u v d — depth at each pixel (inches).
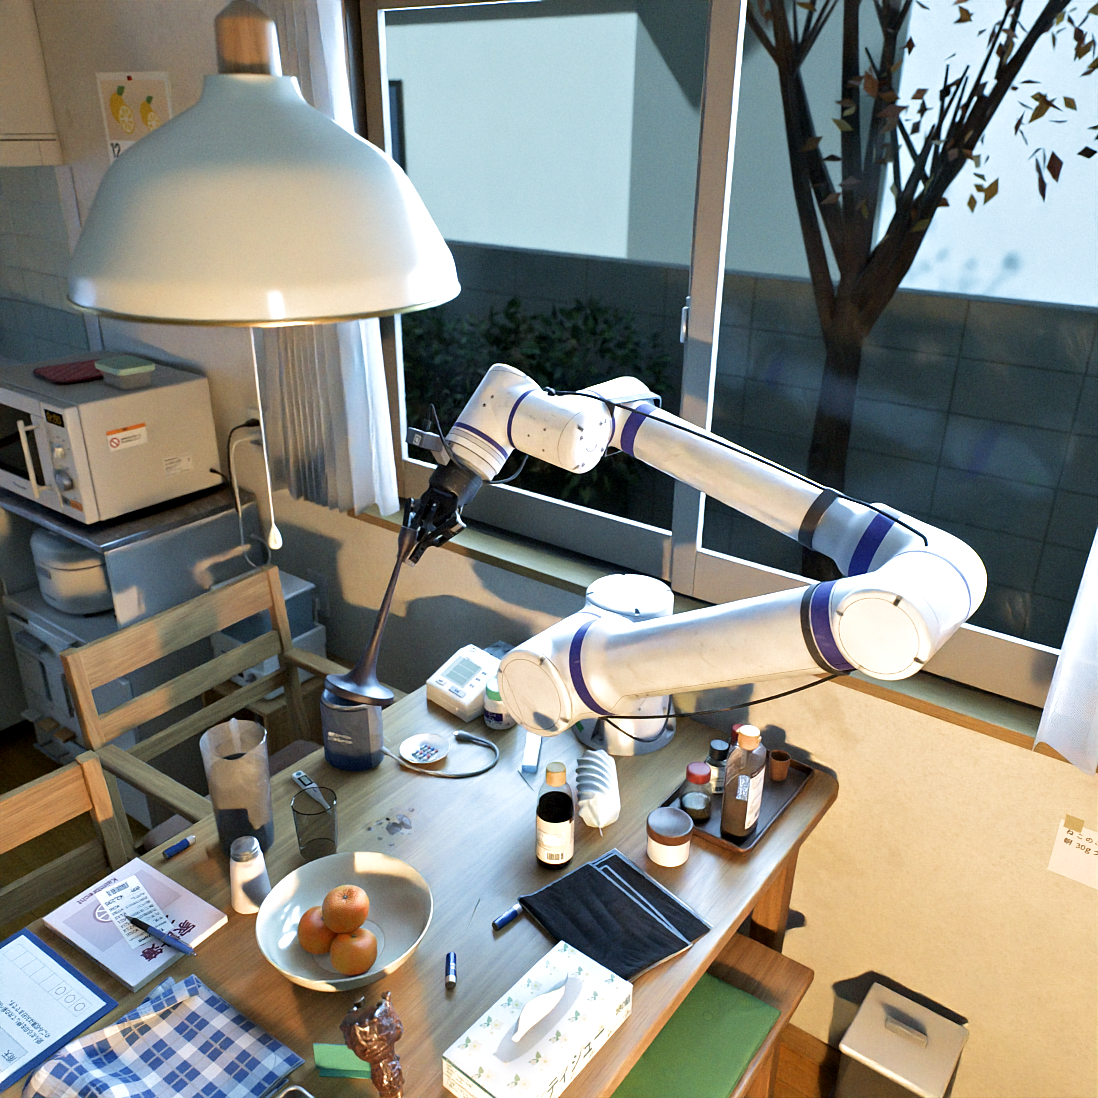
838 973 74.56
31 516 94.42
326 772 67.60
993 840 63.16
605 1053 47.67
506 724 72.30
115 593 90.44
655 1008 50.08
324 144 33.80
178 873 58.57
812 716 68.47
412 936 52.72
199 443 97.84
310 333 82.39
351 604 97.37
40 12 96.80
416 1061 47.16
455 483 58.93
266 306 31.82
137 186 32.46
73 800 62.04
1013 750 60.38
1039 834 61.13
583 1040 46.08
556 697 60.93
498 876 58.56
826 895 72.83
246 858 54.33
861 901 71.07
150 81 89.82
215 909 55.33
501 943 53.85
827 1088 76.57
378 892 55.80
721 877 58.71
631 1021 49.35
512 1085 43.81
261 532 102.94
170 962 52.23
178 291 31.60
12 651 111.74
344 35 77.56
